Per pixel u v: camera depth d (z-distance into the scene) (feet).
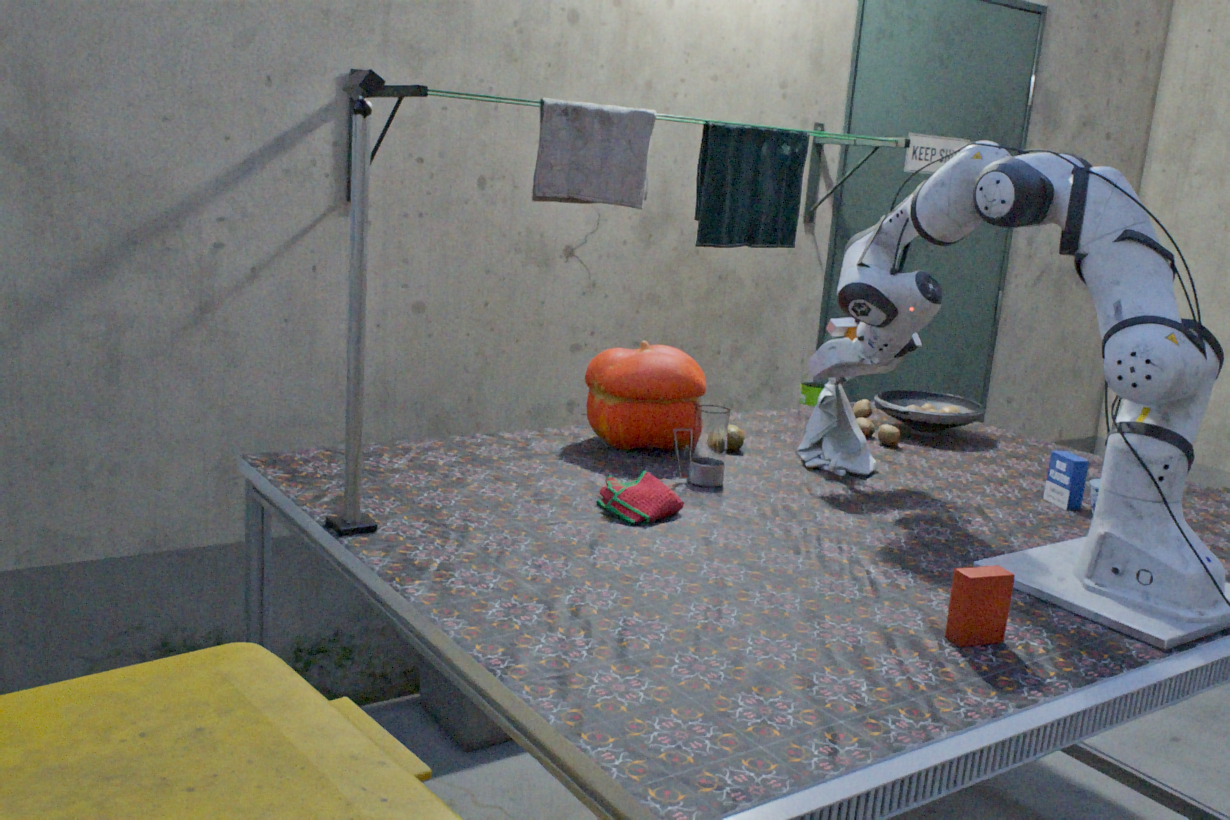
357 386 5.333
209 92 7.809
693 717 3.877
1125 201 5.168
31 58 7.167
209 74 7.783
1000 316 13.278
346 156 8.452
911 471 7.420
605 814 3.563
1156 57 13.843
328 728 3.604
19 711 3.527
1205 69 13.503
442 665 4.502
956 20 11.751
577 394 10.128
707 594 5.003
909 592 5.223
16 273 7.395
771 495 6.615
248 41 7.877
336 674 9.400
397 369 9.082
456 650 4.311
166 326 8.002
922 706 4.093
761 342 11.238
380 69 8.448
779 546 5.722
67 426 7.784
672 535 5.761
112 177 7.587
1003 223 5.439
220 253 8.097
